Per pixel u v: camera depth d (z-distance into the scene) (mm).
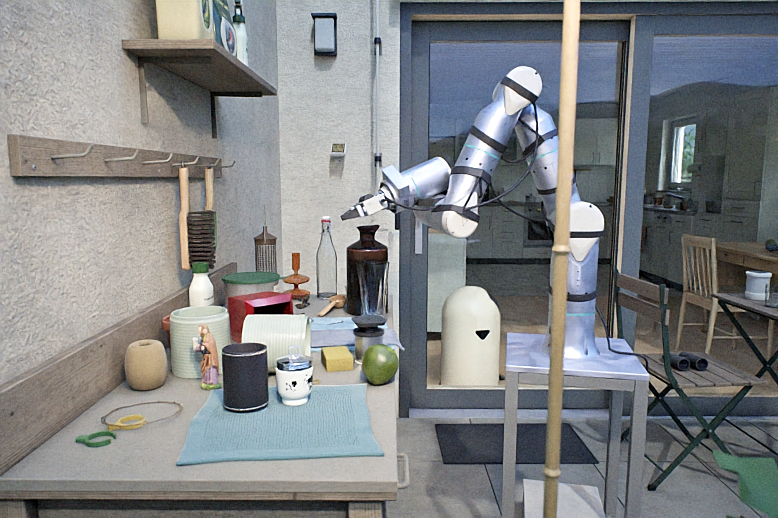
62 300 977
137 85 1268
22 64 870
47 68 934
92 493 759
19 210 864
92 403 998
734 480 2461
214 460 799
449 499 2317
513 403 1535
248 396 954
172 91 1473
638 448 1482
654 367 2504
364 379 1130
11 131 845
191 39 1188
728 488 2397
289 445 844
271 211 2713
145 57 1268
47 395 867
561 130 452
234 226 2064
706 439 2848
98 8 1098
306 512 800
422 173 1608
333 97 2883
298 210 2963
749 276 2647
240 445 845
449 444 2782
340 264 3000
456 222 1540
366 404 994
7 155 836
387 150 2917
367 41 2844
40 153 885
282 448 834
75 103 1017
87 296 1058
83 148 1010
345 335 1421
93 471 775
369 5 2820
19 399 801
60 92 971
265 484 754
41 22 918
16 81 856
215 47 1201
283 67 2865
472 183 1545
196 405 1001
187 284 1583
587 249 1540
